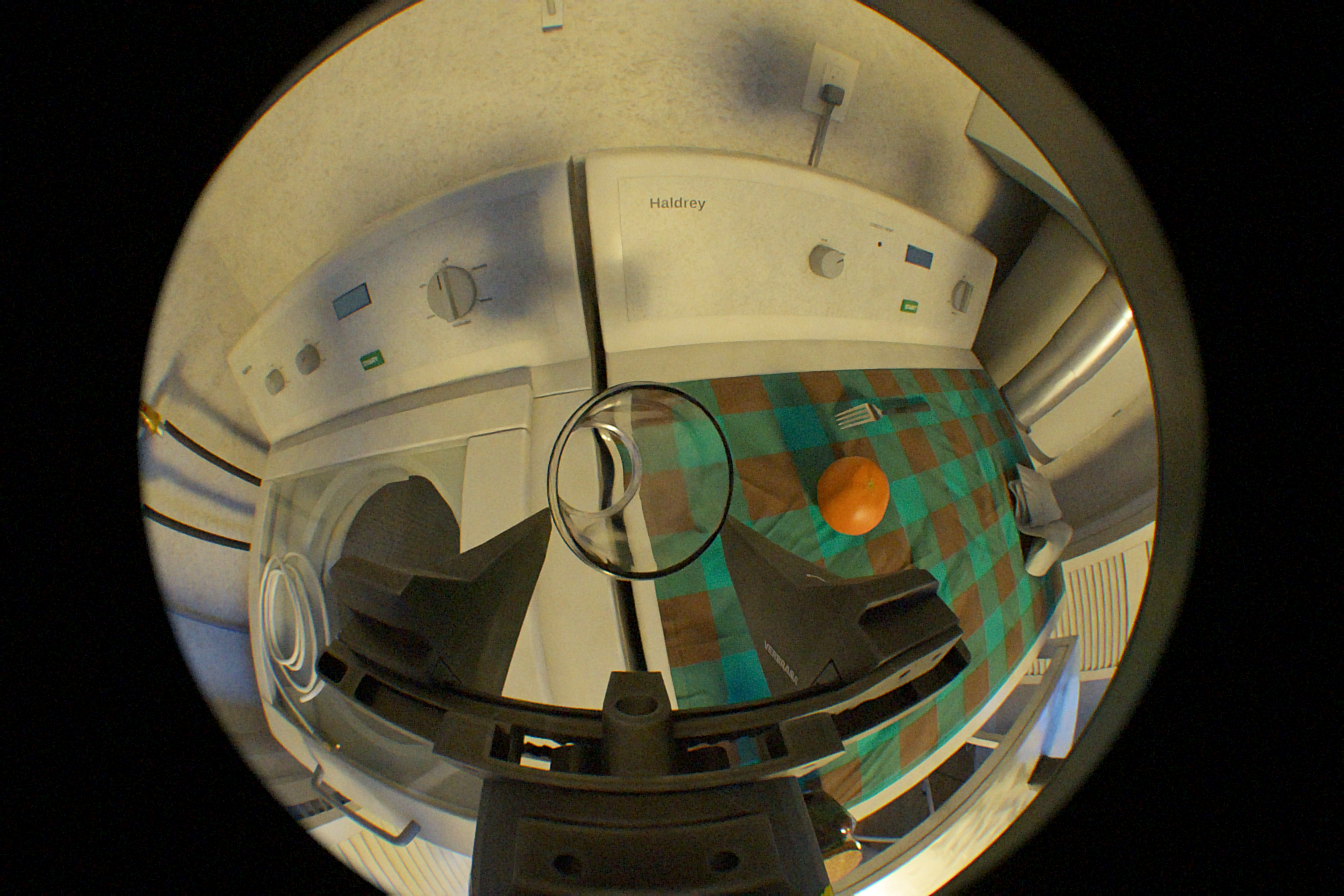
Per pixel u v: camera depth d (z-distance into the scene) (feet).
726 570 0.698
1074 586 0.870
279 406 0.628
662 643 0.611
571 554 0.699
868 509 0.619
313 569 0.472
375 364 0.751
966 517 0.772
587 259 1.431
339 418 0.824
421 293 0.683
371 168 0.495
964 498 0.809
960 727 0.392
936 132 0.633
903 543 0.733
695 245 0.813
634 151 0.614
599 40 0.402
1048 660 0.882
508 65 0.397
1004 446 0.948
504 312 0.817
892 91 0.507
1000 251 1.305
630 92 0.666
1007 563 0.675
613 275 0.836
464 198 0.547
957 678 0.498
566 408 0.894
